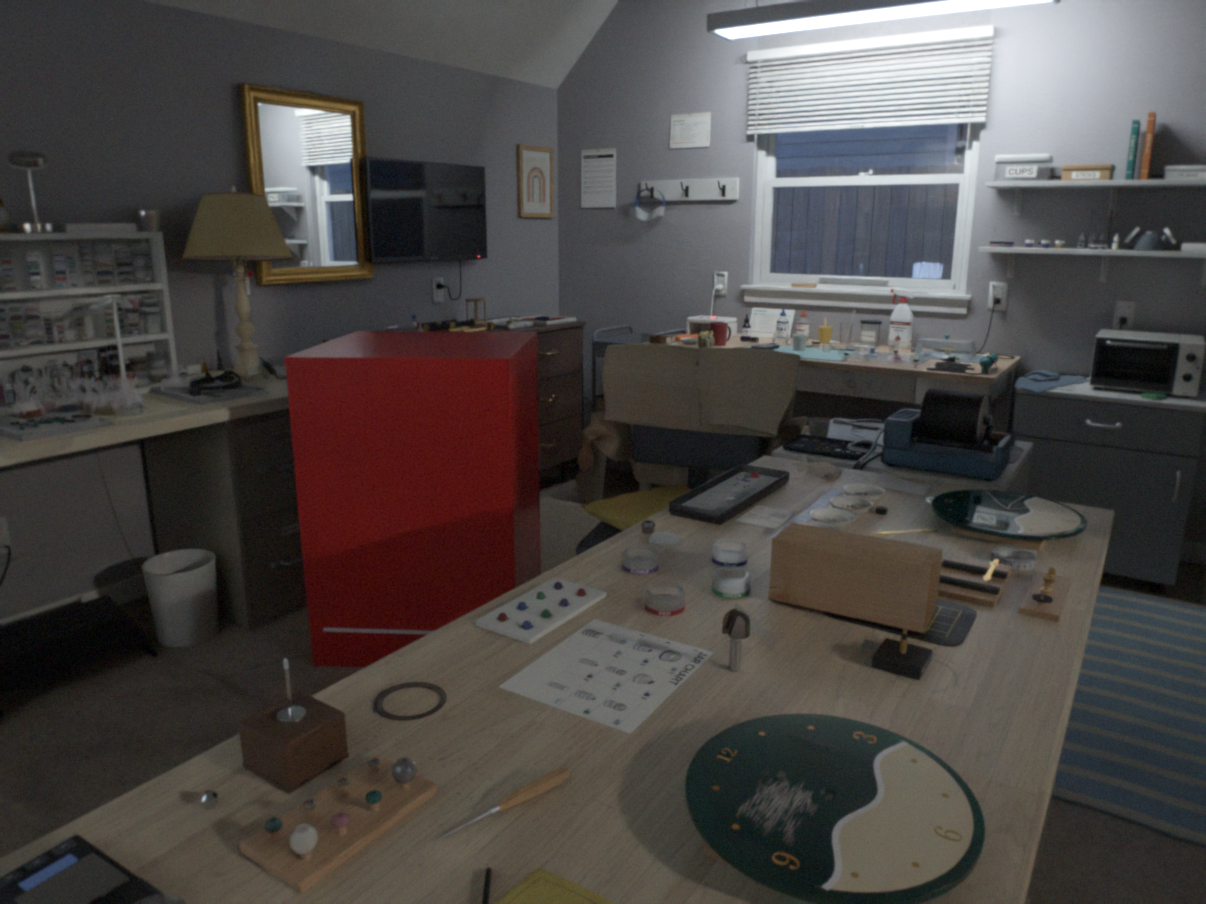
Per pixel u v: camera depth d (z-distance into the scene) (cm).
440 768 79.4
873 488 161.1
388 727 86.0
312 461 232.3
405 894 64.0
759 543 137.3
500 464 230.0
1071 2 311.7
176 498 279.1
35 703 226.4
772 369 238.3
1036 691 92.6
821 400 399.8
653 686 94.0
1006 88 330.0
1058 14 314.9
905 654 97.8
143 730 215.1
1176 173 293.9
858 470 179.2
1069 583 119.0
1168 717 220.1
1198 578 311.2
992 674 96.3
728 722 87.1
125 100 266.7
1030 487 312.8
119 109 265.6
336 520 236.2
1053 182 311.4
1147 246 301.5
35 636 239.2
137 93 269.5
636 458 255.7
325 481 233.5
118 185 268.9
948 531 142.7
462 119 392.4
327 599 242.3
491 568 237.6
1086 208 323.2
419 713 88.6
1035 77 323.6
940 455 175.0
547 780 75.5
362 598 241.7
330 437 230.3
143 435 230.6
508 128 419.5
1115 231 319.3
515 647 102.9
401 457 230.8
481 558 237.0
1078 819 182.6
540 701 90.9
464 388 225.3
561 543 347.7
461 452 229.6
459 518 234.3
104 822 71.3
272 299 322.5
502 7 370.7
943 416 174.6
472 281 413.6
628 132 428.1
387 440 229.8
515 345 247.8
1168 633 267.0
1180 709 223.7
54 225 244.7
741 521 147.4
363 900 63.4
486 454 229.5
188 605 256.3
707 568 127.1
